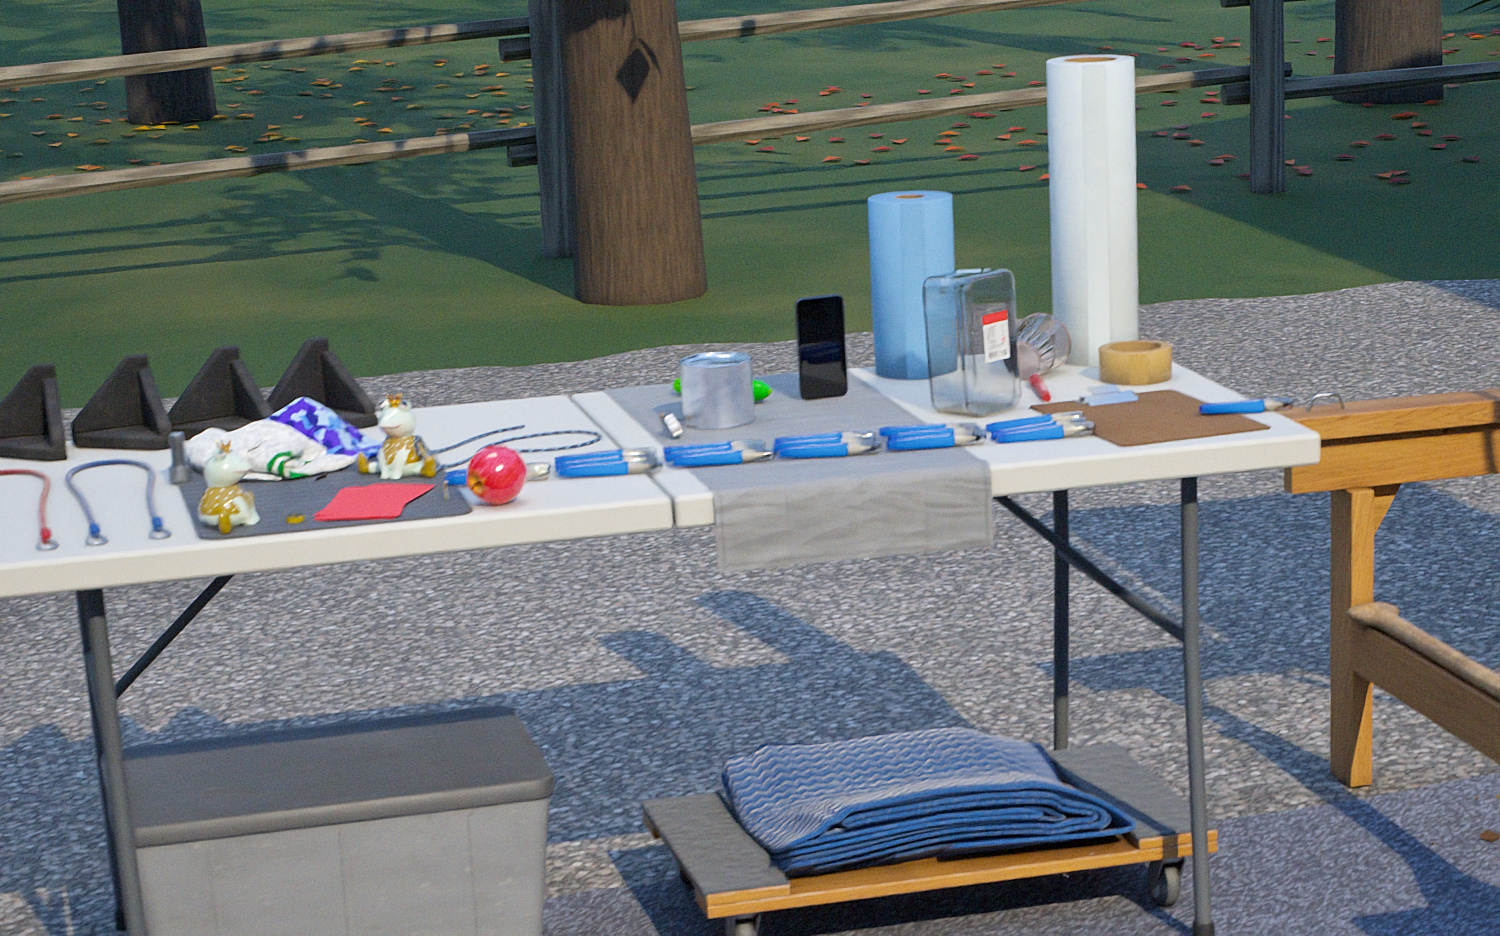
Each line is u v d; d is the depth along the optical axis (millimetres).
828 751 5141
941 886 4838
